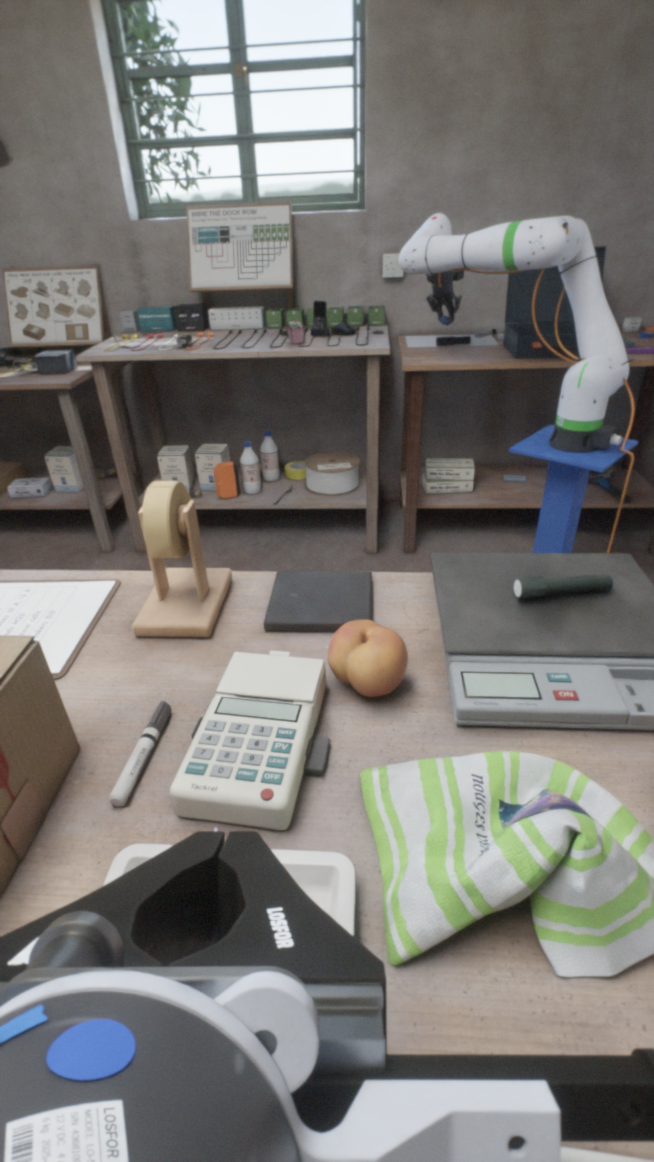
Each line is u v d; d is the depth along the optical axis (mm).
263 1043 86
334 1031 99
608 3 2047
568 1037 393
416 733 622
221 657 739
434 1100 91
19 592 879
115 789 556
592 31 2089
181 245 2551
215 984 90
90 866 509
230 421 2969
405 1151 84
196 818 539
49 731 557
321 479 2714
